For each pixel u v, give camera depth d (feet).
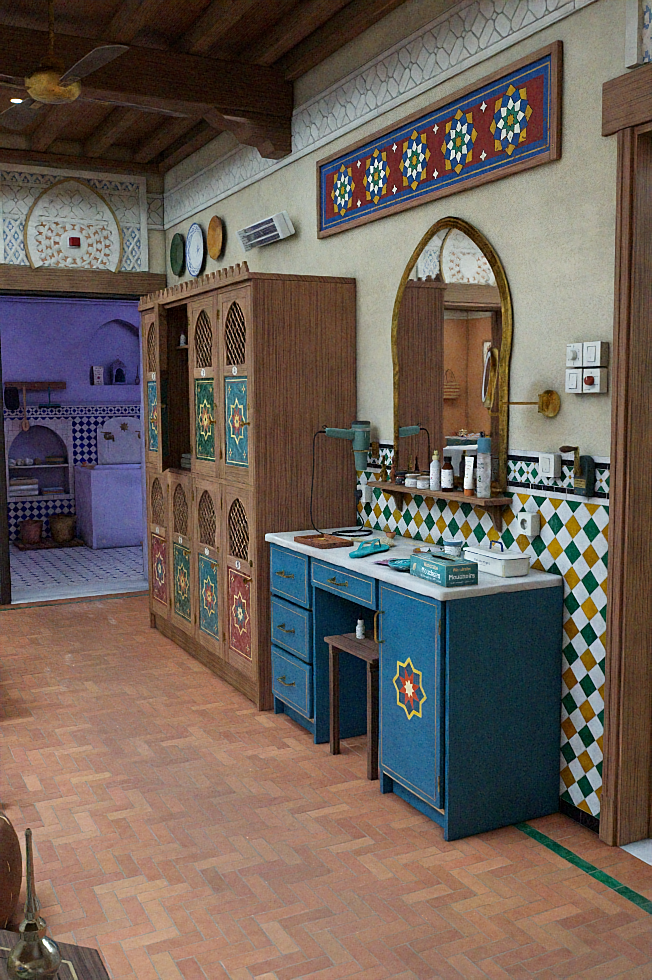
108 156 20.840
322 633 12.145
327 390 13.588
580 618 9.753
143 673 15.440
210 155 18.695
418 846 9.453
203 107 14.648
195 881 8.800
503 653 9.655
